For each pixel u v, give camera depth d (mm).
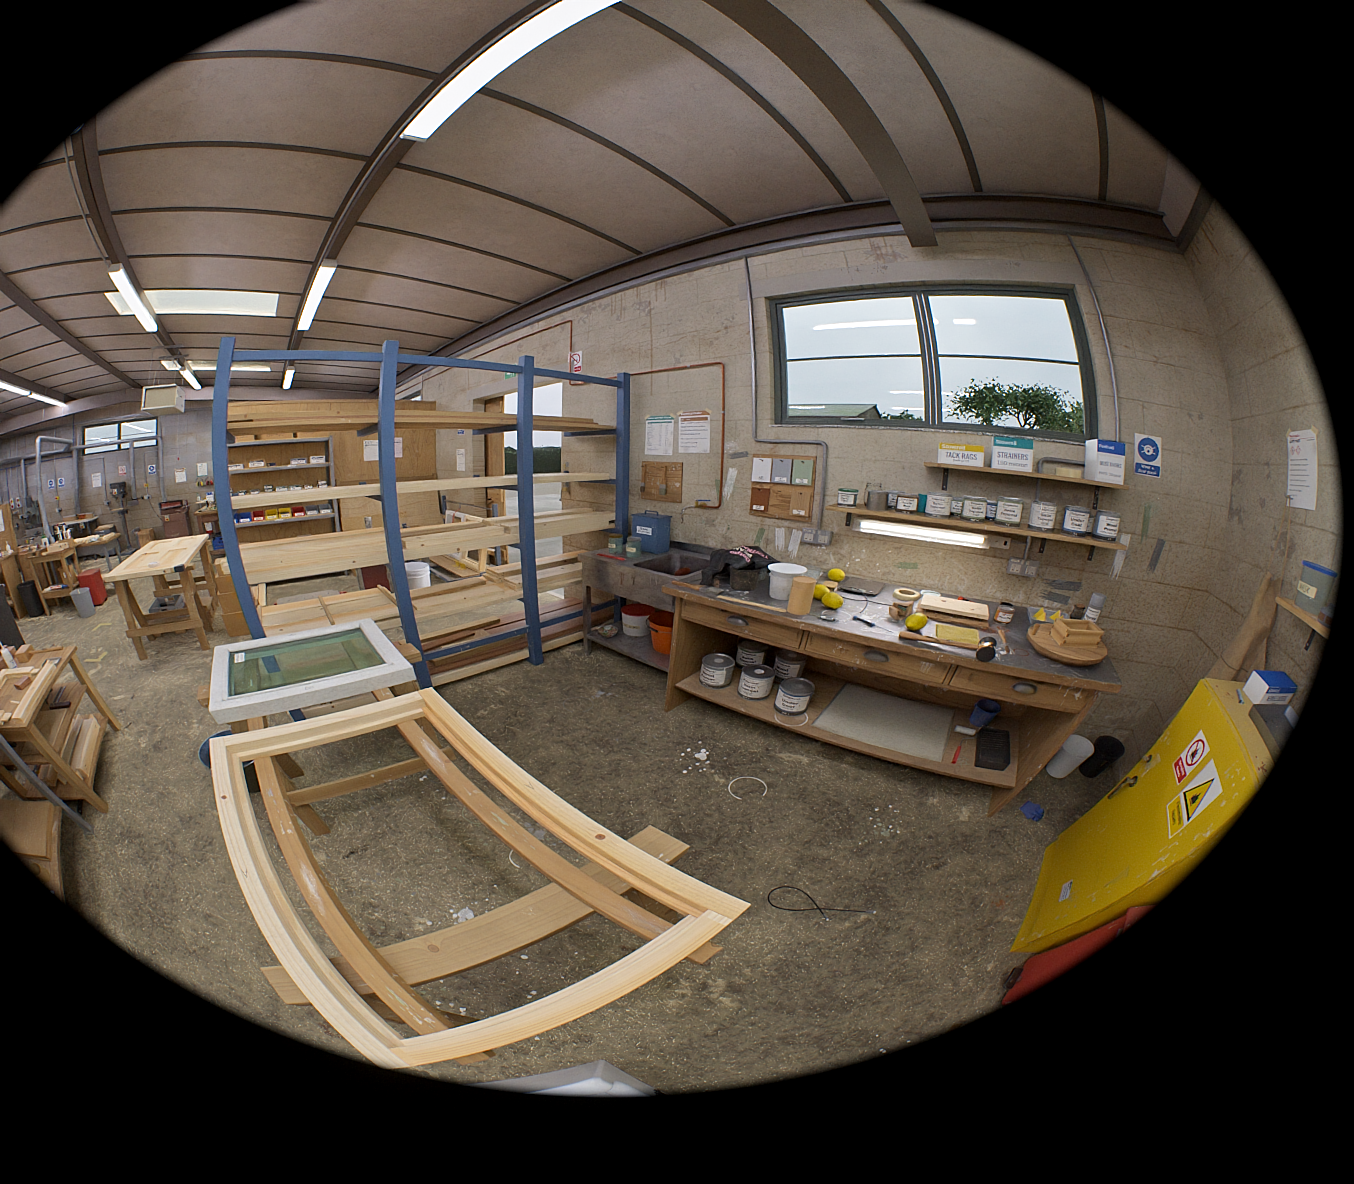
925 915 357
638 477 2652
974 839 631
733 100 627
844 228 1296
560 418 2379
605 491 2885
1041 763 640
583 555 2341
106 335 1686
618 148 1062
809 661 1929
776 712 1558
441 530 2138
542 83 563
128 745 765
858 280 1421
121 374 2888
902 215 893
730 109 694
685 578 1828
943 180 773
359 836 849
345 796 1052
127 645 1626
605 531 2804
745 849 912
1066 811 507
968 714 1255
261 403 3288
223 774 413
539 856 439
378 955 149
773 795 1197
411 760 1121
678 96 645
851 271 1425
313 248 1710
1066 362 905
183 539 2629
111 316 1411
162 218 669
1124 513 808
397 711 808
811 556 1929
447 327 3802
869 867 688
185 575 1940
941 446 1278
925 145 574
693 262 1961
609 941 510
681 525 2477
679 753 1539
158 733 971
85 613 1735
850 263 1413
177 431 4653
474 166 1163
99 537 2284
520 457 2091
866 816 964
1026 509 1161
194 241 1074
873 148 544
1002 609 1065
